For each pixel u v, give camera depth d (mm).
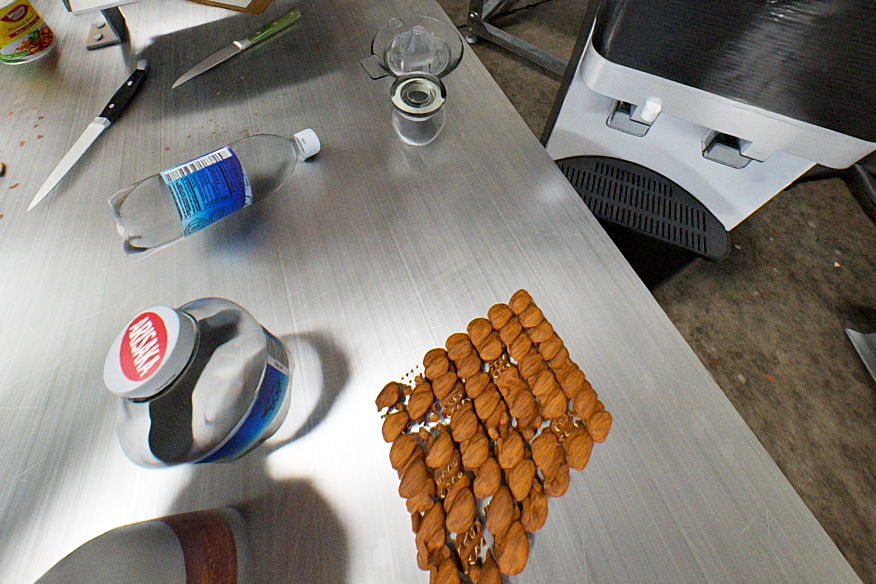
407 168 507
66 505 294
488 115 573
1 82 569
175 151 502
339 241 433
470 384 320
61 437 314
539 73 1635
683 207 621
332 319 374
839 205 1223
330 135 537
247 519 286
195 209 376
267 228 438
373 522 285
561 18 1892
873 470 835
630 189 646
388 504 290
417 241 437
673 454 315
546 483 294
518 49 1595
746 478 311
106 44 635
